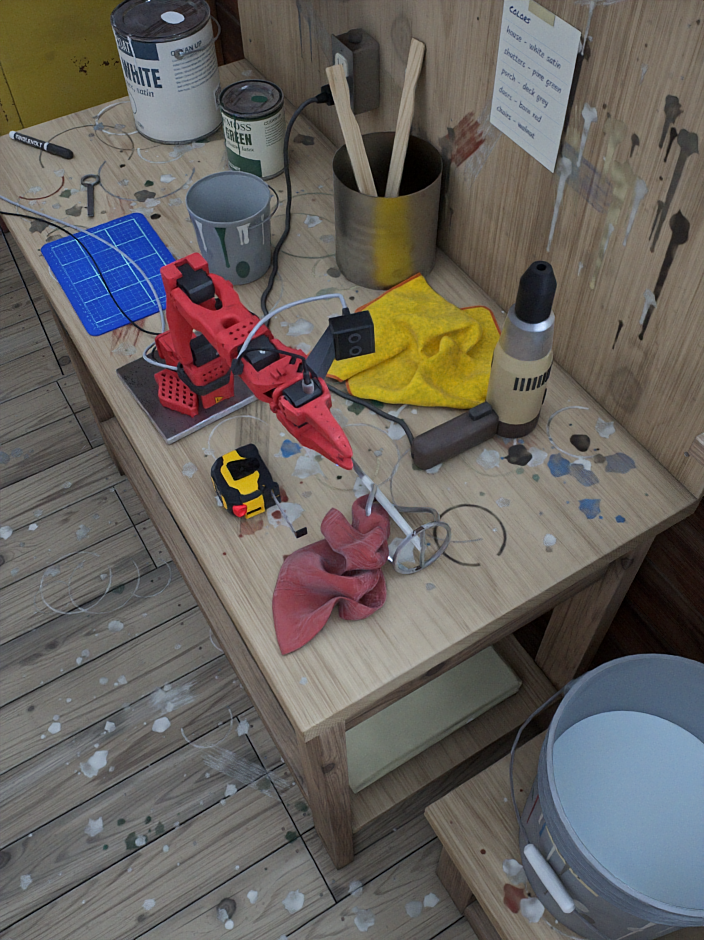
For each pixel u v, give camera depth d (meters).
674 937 1.217
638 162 0.915
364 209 1.201
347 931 1.604
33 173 1.502
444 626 0.981
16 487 2.215
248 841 1.700
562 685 1.613
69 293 1.315
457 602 0.999
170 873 1.667
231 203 1.327
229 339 0.886
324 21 1.371
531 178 1.085
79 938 1.604
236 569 1.029
